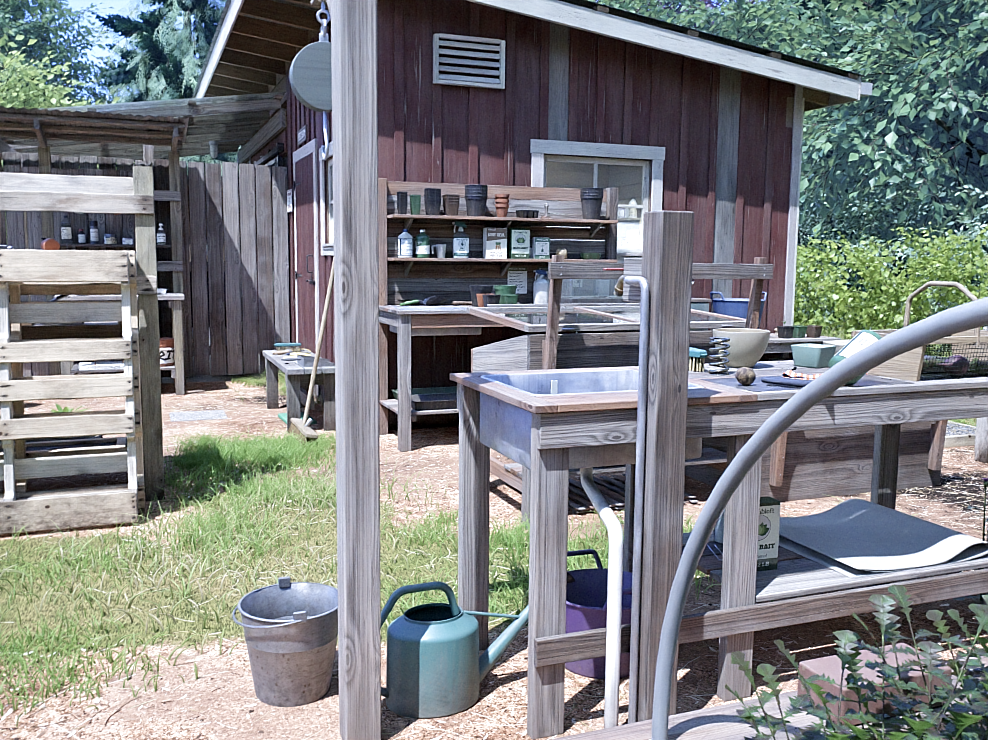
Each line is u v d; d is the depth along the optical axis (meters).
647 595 2.244
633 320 4.295
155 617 2.928
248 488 4.567
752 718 0.987
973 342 2.716
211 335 8.671
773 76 6.810
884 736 1.097
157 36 28.165
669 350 2.169
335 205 2.129
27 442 4.778
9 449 3.944
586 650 2.303
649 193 6.911
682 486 2.229
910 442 4.855
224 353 8.734
